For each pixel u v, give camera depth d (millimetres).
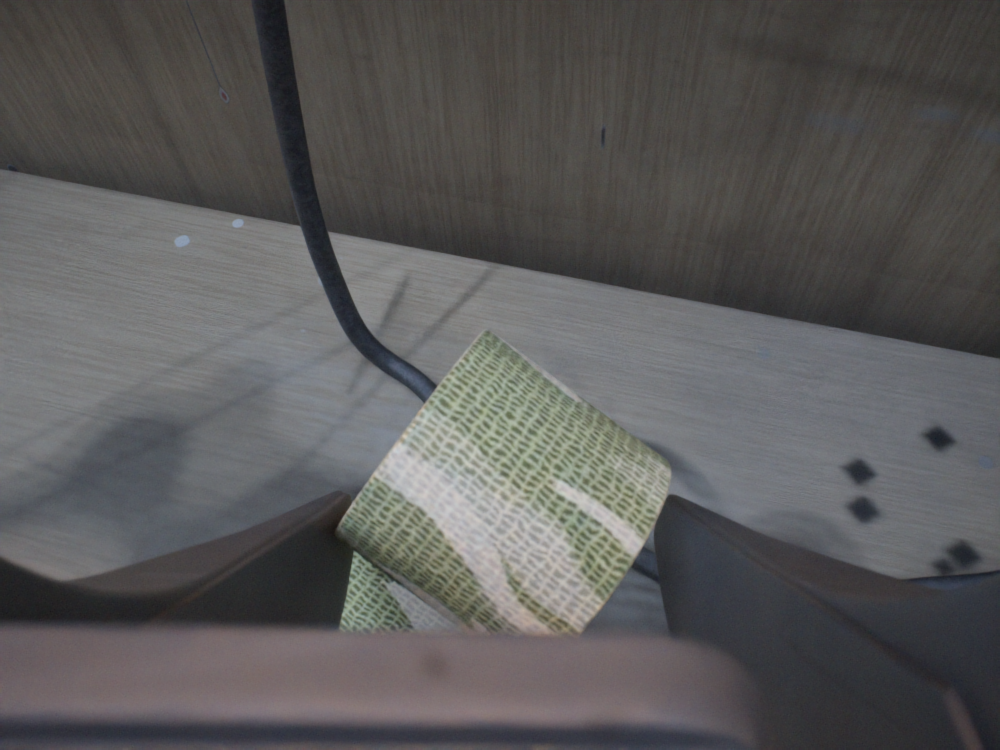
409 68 261
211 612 84
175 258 321
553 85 252
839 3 208
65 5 278
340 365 293
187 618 78
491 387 122
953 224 255
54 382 293
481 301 305
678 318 297
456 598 123
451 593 123
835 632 75
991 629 54
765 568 93
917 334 300
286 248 321
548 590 118
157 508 267
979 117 224
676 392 282
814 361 286
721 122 247
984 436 269
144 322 305
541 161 279
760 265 293
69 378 294
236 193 338
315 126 294
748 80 233
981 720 55
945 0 201
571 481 120
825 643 77
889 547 251
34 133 341
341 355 295
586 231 302
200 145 319
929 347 287
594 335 295
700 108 245
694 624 123
